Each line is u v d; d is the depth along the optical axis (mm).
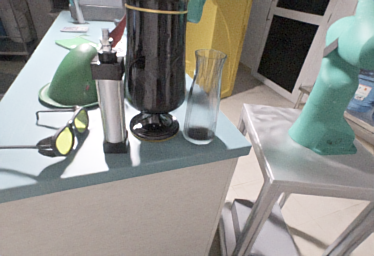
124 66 399
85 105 586
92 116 567
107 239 560
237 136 561
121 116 415
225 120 620
